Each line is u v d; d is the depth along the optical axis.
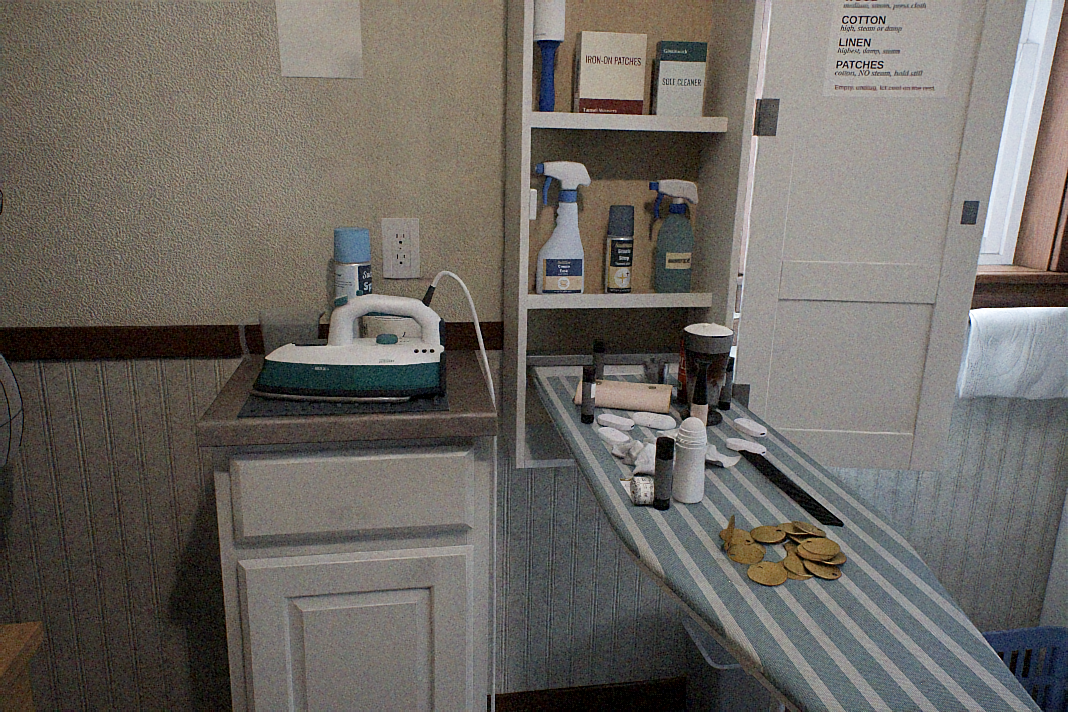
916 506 1.862
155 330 1.460
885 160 1.347
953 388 1.440
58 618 1.585
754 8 1.306
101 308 1.446
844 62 1.309
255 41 1.374
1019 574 1.965
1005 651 1.800
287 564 1.239
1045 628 1.815
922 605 0.753
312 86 1.407
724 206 1.437
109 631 1.610
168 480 1.549
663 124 1.400
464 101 1.456
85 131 1.367
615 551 1.760
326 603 1.270
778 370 1.450
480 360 1.591
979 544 1.921
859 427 1.472
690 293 1.494
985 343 1.655
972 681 0.649
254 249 1.462
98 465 1.519
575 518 1.721
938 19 1.288
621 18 1.457
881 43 1.300
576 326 1.598
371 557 1.260
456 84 1.446
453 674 1.339
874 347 1.432
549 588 1.756
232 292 1.476
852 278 1.396
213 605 1.633
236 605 1.262
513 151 1.390
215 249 1.451
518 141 1.329
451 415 1.193
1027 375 1.682
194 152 1.403
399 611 1.292
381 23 1.399
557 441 1.544
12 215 1.383
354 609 1.277
